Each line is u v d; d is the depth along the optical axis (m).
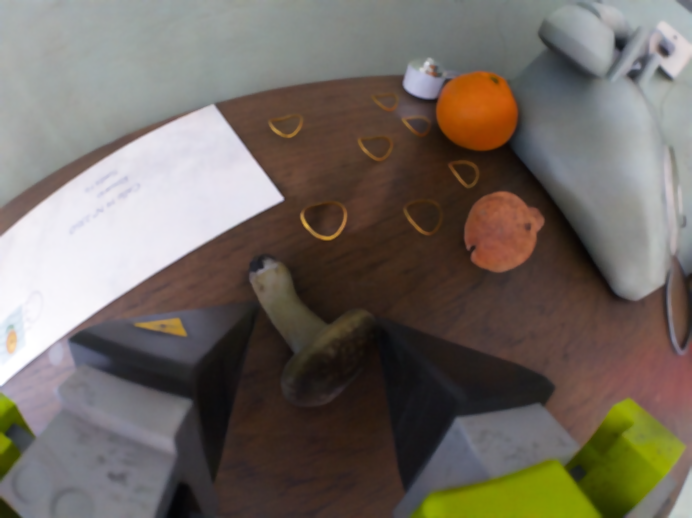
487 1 0.167
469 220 0.122
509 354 0.104
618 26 0.068
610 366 0.102
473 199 0.144
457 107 0.138
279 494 0.071
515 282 0.122
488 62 0.247
